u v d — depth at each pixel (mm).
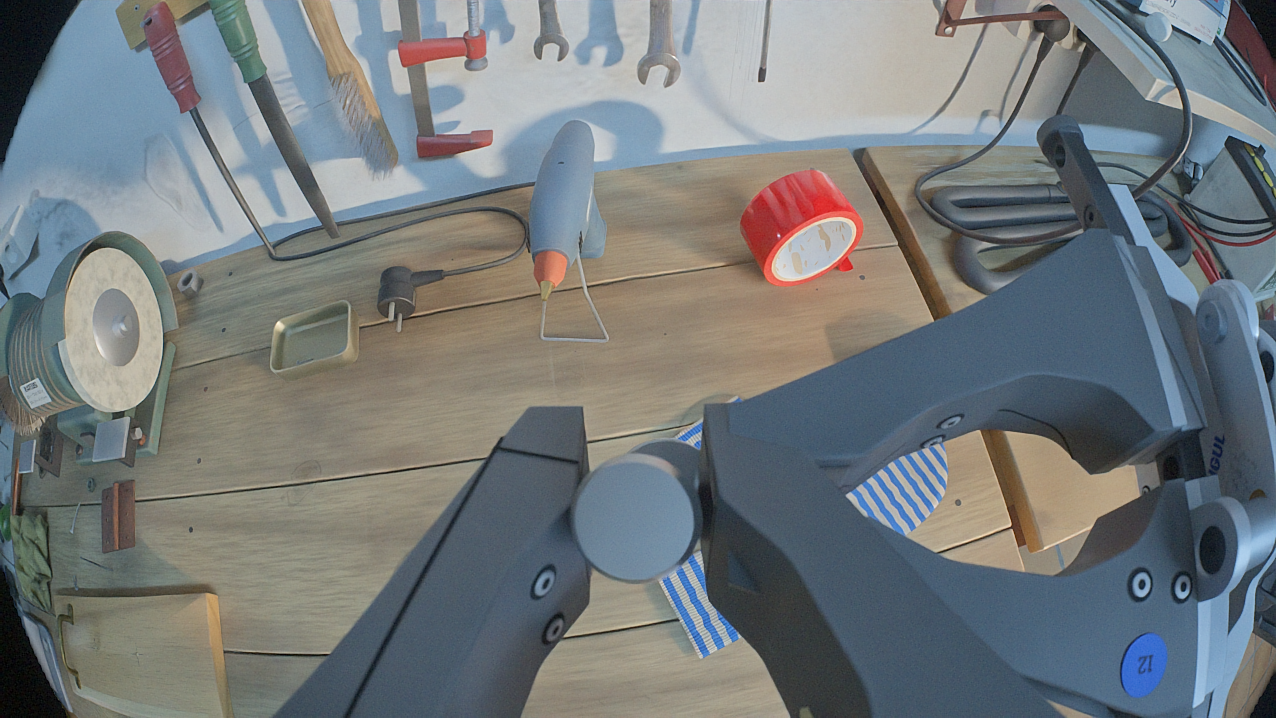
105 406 327
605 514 64
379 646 53
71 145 333
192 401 465
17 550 309
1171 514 63
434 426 459
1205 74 245
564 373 482
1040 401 86
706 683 370
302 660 363
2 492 446
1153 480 91
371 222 565
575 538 65
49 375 295
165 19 268
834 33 495
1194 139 659
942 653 52
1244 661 936
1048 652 60
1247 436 60
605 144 586
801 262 523
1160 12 236
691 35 481
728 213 565
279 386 474
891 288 525
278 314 512
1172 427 69
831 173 595
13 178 280
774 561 68
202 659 336
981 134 646
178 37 295
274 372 456
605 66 497
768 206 459
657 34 426
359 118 420
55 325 264
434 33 423
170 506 413
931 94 579
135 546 390
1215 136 645
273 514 418
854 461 81
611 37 469
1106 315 80
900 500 429
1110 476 433
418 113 454
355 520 420
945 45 514
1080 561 81
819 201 443
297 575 395
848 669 53
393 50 426
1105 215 98
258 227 475
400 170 552
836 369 85
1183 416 70
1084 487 429
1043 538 411
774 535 68
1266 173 441
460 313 510
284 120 399
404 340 497
